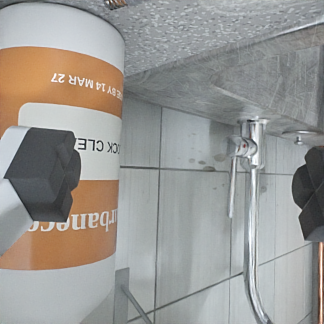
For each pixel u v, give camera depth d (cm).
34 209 7.0
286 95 46.5
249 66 37.9
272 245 70.0
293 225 79.4
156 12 17.9
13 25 17.0
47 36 16.8
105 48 18.6
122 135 38.5
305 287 85.2
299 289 81.9
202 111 44.8
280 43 20.8
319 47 56.1
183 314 46.6
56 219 7.3
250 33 20.2
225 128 56.1
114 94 19.4
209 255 51.8
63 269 16.5
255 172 47.9
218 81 33.2
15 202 6.5
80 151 17.2
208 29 19.8
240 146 43.2
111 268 19.5
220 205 54.5
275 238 71.3
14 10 17.0
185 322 47.0
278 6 16.8
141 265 40.5
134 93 35.5
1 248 6.8
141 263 40.5
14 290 16.0
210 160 52.4
